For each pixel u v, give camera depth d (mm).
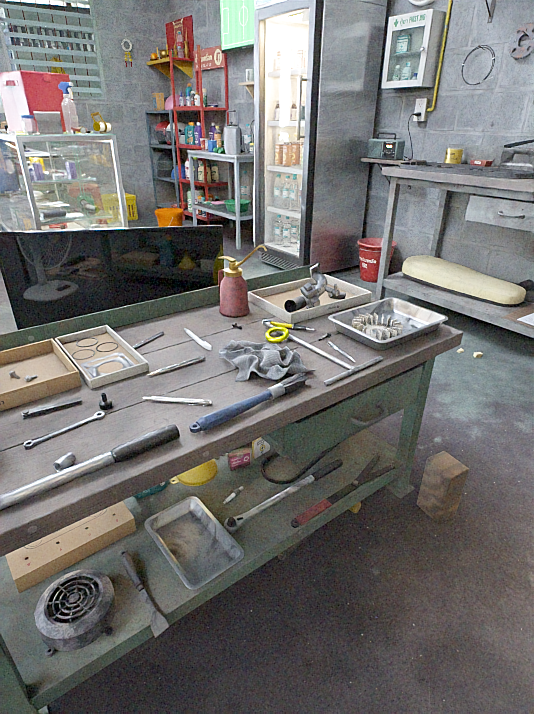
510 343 2323
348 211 3169
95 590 967
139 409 824
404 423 1285
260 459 1342
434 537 1240
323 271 3252
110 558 1038
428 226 2954
